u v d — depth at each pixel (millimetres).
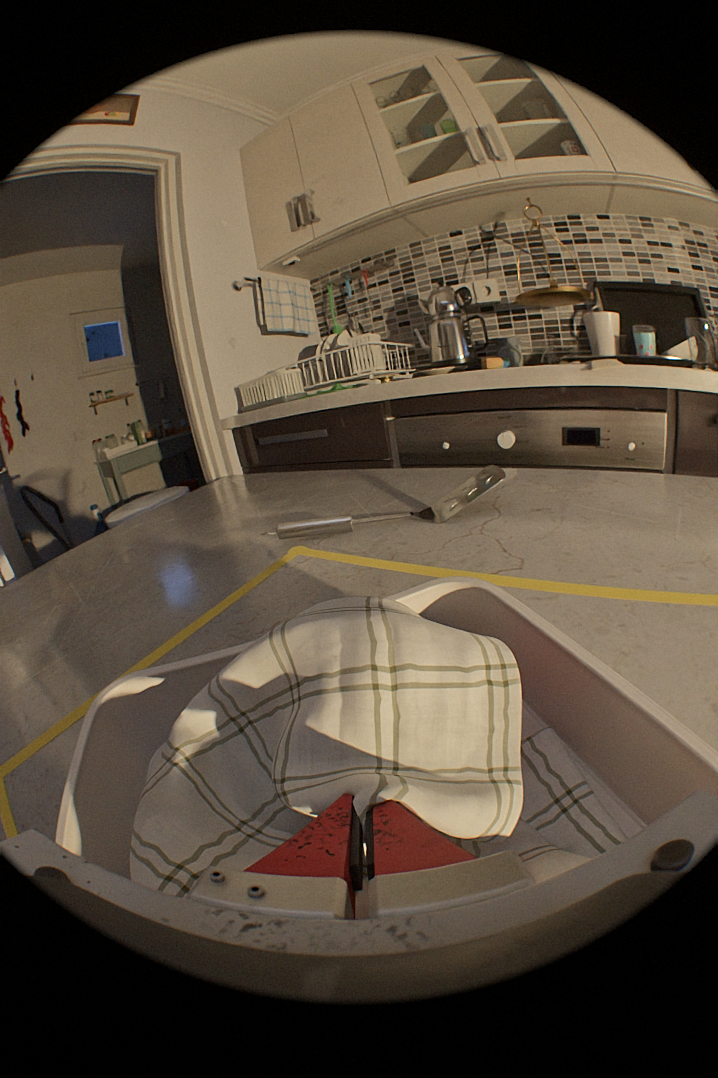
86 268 1651
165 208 700
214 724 127
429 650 113
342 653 114
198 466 3008
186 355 915
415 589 190
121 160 473
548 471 491
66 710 174
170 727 159
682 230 433
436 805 69
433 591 190
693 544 220
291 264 1045
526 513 366
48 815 84
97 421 2126
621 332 735
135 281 2117
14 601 376
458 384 603
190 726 121
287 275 1190
